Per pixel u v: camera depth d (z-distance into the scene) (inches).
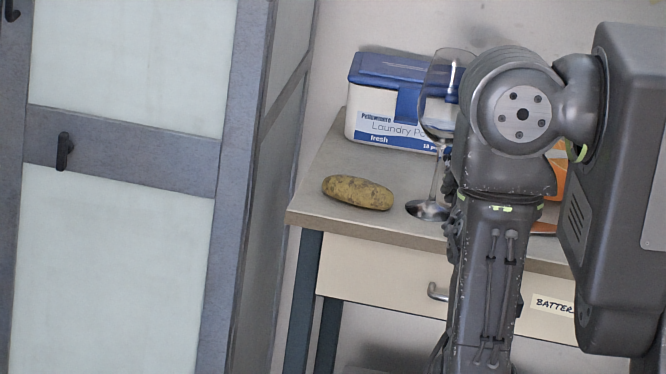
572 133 69.72
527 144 69.84
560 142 104.83
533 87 69.16
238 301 102.59
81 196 100.93
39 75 98.76
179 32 96.47
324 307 117.41
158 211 100.44
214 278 100.96
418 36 112.05
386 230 97.83
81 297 103.21
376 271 99.36
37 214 101.80
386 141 108.01
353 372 111.86
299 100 112.18
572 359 118.04
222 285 101.03
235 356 106.39
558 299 98.07
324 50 113.43
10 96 99.15
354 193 99.27
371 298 100.00
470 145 70.07
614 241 69.22
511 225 71.00
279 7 98.35
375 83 106.54
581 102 69.45
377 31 112.39
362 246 98.98
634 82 66.82
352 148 107.59
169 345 103.33
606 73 69.76
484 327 72.52
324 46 113.34
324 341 118.28
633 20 109.37
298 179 116.85
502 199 70.73
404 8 111.57
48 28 97.68
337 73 113.82
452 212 87.86
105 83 98.25
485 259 71.71
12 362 105.53
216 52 96.51
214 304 101.54
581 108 69.45
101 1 96.61
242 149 97.90
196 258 101.07
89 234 101.69
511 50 71.18
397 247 98.64
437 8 111.21
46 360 105.09
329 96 114.46
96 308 103.29
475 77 70.40
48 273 103.02
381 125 107.63
